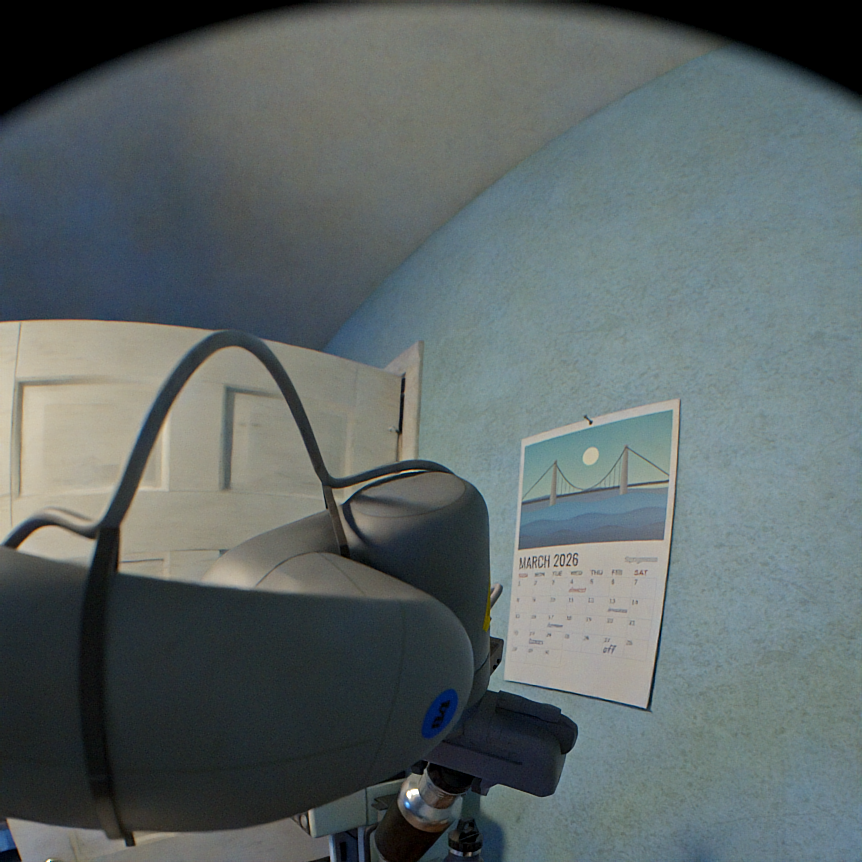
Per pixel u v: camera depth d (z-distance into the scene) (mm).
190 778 95
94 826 100
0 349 250
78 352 334
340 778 135
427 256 485
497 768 331
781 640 390
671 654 507
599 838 690
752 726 450
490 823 903
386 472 166
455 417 633
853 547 289
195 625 78
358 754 132
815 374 226
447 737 303
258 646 87
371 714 124
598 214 252
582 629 597
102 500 507
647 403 384
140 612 72
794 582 354
